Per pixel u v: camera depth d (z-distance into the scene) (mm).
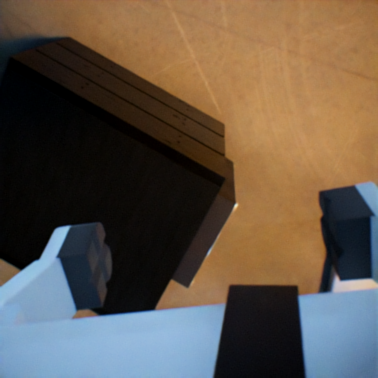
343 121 374
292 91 375
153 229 298
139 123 289
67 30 394
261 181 403
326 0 349
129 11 379
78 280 117
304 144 386
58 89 282
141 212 295
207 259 436
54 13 392
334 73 364
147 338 71
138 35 384
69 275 117
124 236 303
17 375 71
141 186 290
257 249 424
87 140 287
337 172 388
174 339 70
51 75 288
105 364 69
